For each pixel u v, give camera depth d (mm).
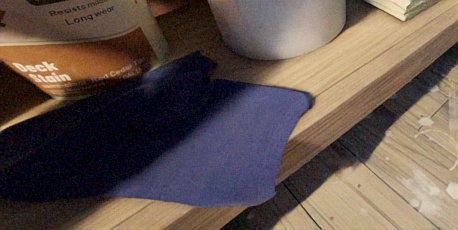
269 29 445
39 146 314
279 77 451
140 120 334
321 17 488
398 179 535
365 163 561
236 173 306
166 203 276
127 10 388
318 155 570
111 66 384
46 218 266
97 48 364
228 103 388
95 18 352
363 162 564
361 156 574
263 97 400
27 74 352
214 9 445
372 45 533
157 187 280
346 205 487
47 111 367
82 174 286
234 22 437
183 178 293
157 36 453
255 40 455
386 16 620
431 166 561
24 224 263
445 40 618
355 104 445
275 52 474
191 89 361
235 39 464
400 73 519
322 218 465
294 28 460
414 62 544
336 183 522
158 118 338
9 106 374
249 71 458
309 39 491
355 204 490
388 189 517
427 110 685
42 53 336
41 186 280
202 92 381
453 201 500
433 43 576
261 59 481
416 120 659
